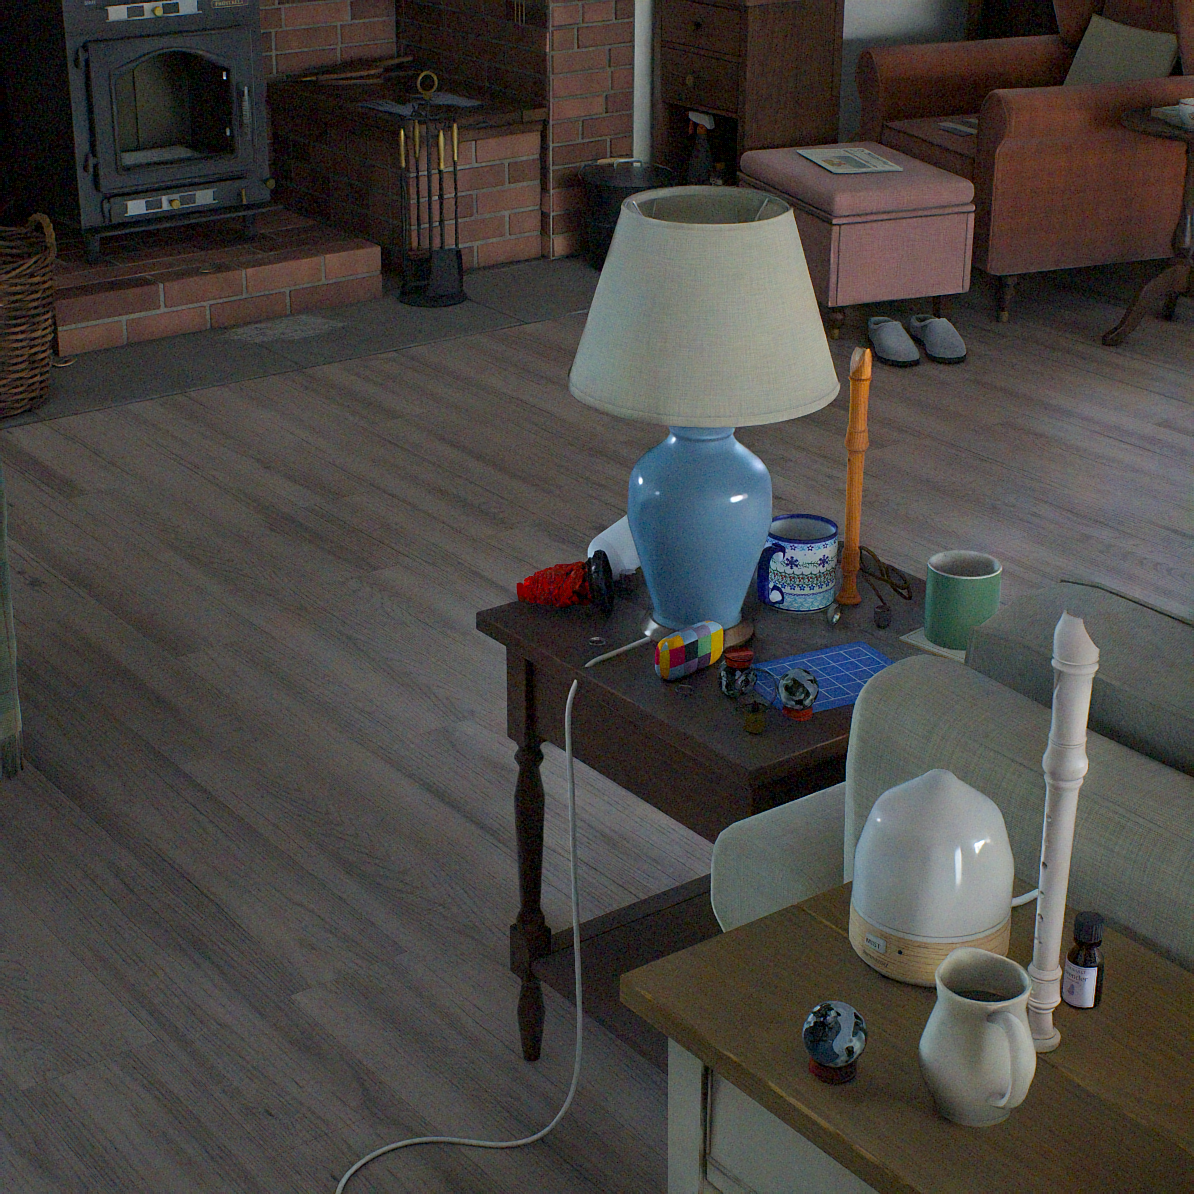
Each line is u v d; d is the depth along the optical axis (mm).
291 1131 2768
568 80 6500
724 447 2504
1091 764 1804
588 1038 2955
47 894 3288
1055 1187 1426
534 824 2762
